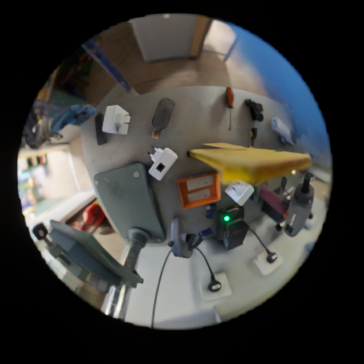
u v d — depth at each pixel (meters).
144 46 0.423
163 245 0.342
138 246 0.221
